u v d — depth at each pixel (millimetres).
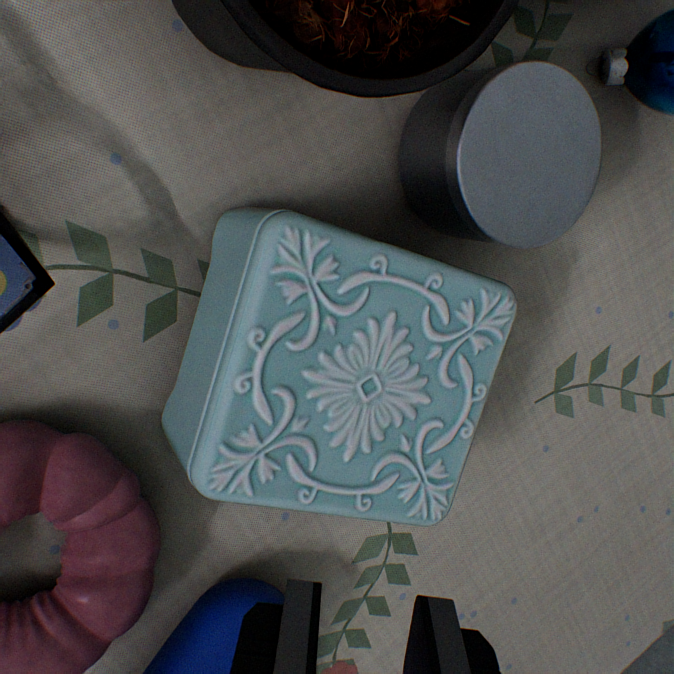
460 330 316
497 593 459
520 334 419
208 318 307
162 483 346
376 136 353
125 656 360
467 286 311
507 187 325
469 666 129
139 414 334
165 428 328
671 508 510
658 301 460
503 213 327
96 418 326
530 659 485
